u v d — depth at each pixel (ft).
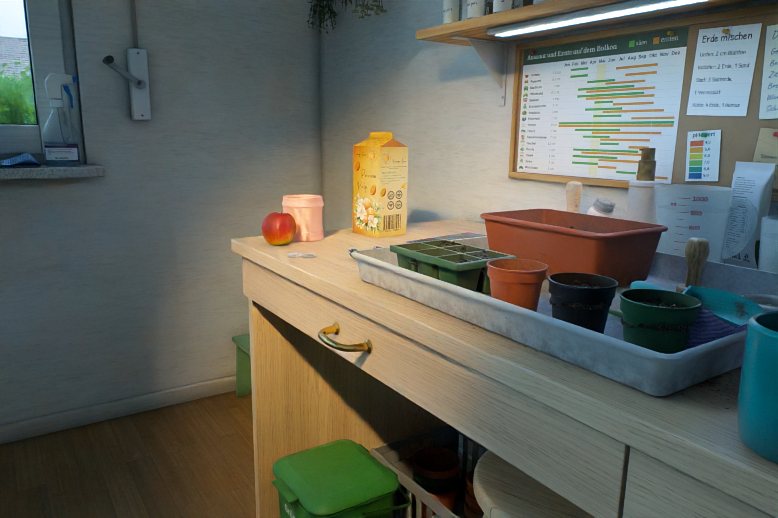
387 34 6.111
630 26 3.807
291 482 4.169
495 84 4.914
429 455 5.125
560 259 2.955
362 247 3.958
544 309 2.573
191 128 6.658
